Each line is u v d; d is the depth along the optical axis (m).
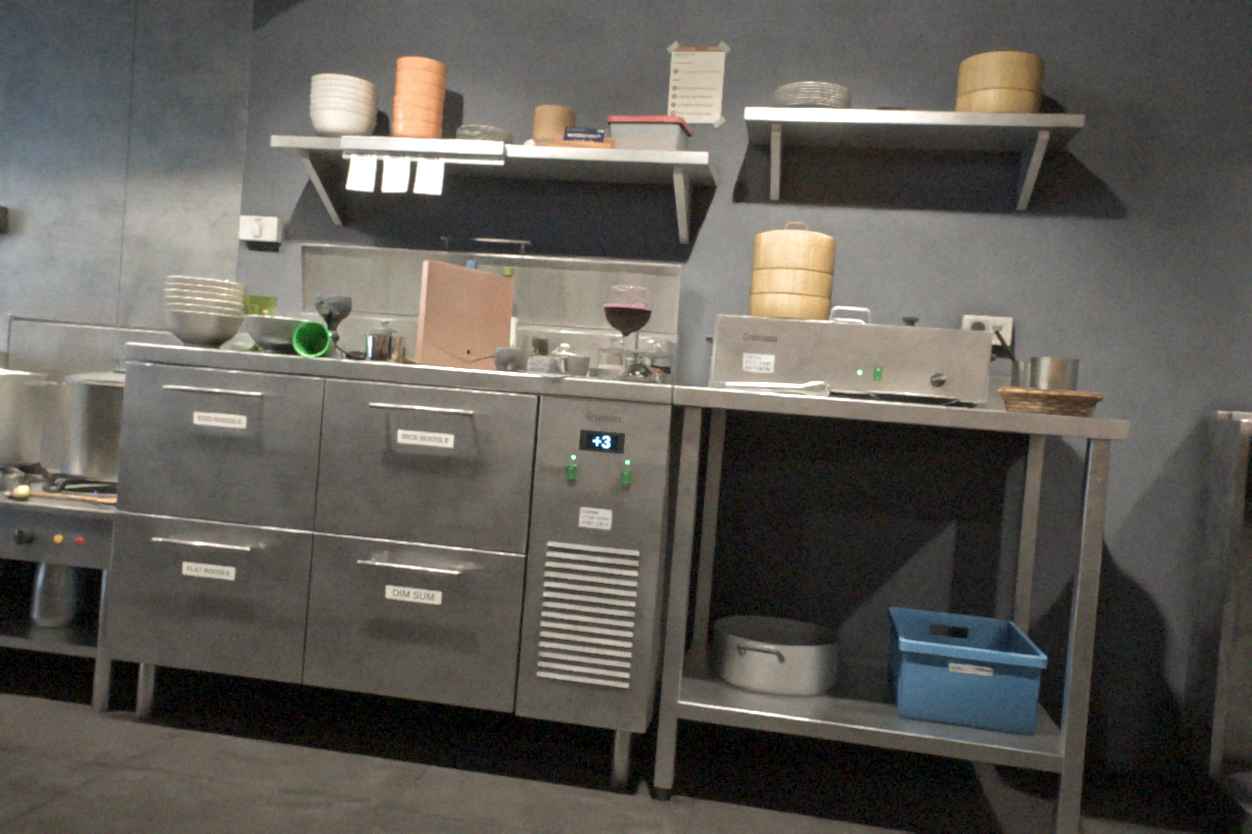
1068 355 2.715
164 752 2.314
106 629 2.537
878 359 2.345
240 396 2.345
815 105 2.611
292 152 2.891
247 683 2.854
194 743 2.380
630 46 2.923
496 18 2.995
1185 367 2.664
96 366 3.221
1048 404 2.100
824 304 2.490
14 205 3.291
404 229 3.054
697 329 2.895
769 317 2.488
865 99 2.805
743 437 2.874
